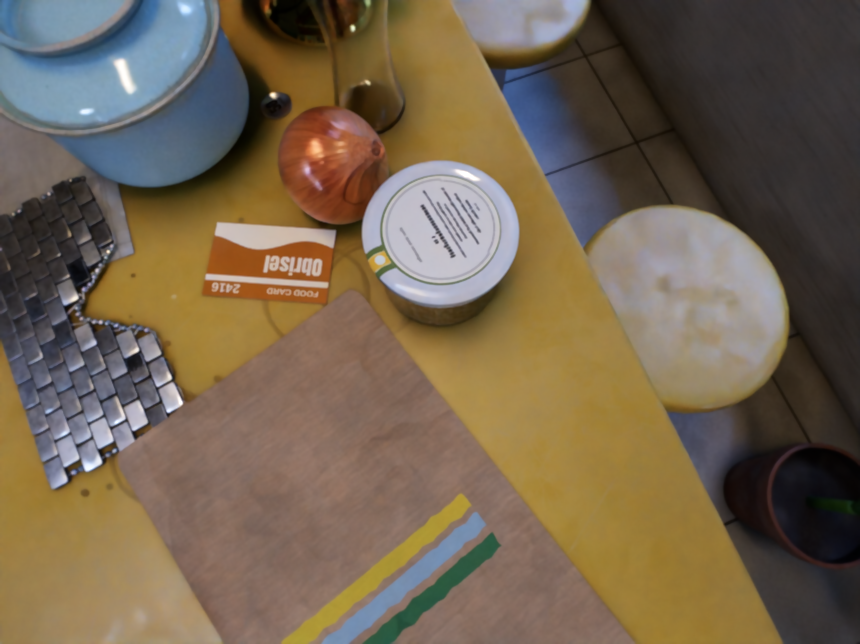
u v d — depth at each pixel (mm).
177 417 281
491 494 273
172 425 281
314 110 269
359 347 296
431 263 242
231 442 282
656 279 630
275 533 269
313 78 350
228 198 325
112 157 270
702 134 1118
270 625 256
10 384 293
